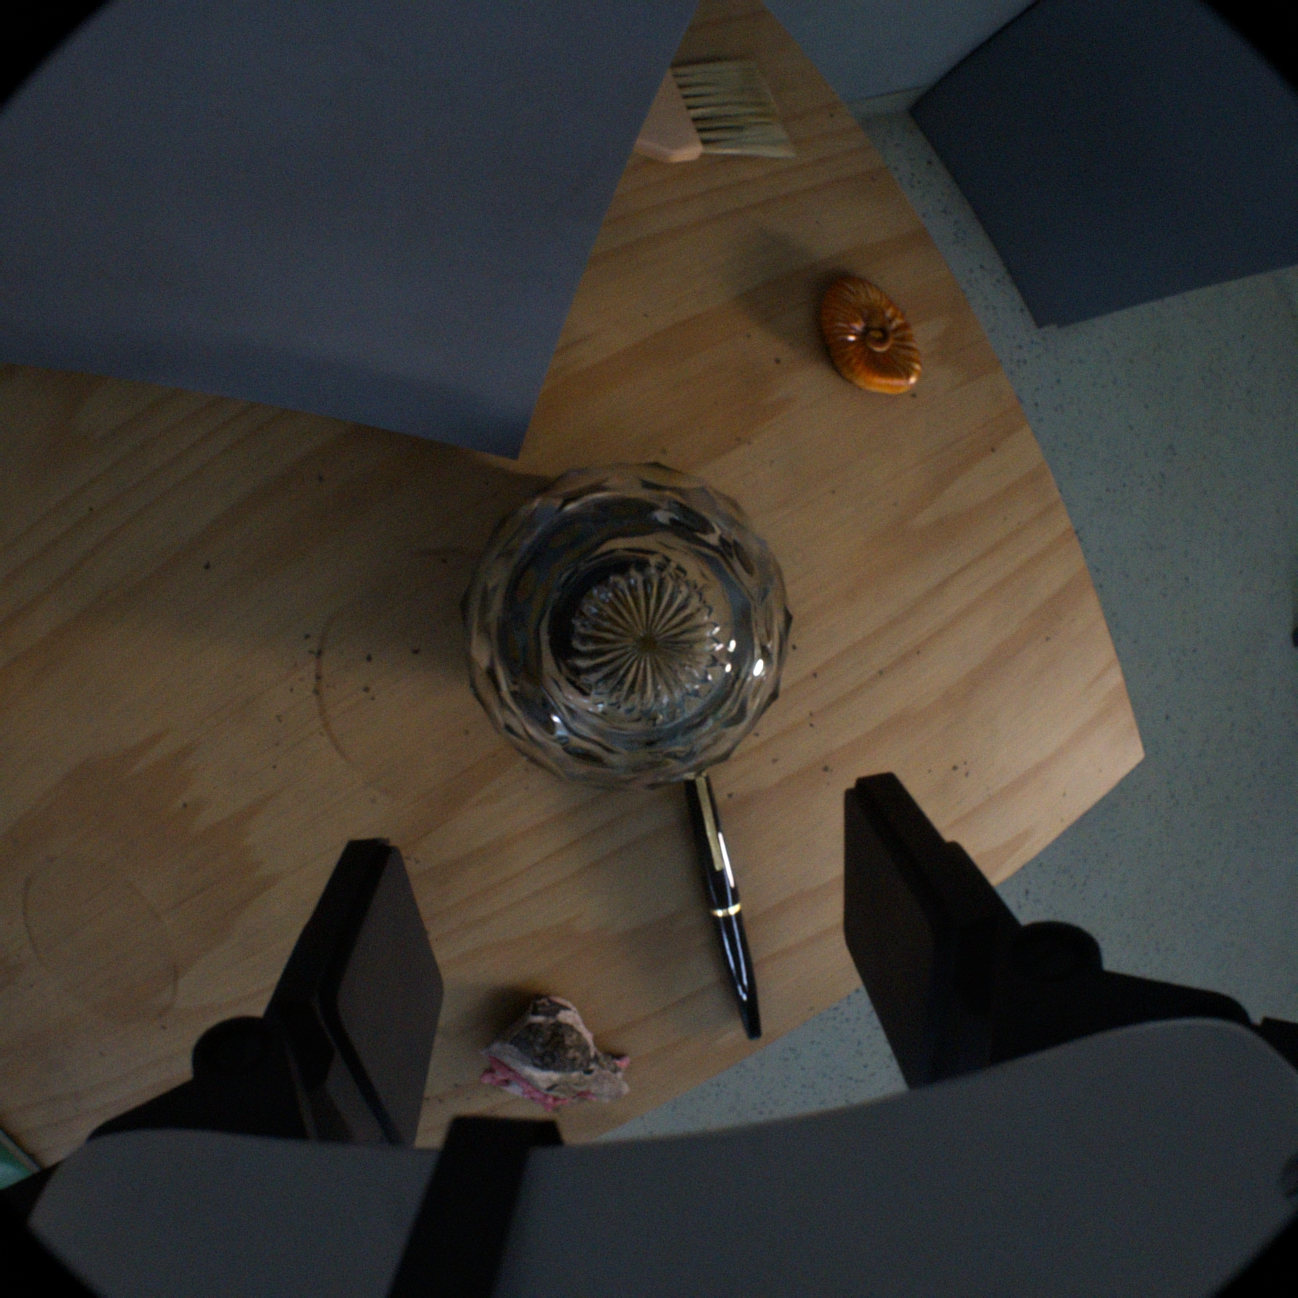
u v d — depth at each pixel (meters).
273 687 0.271
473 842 0.294
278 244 0.158
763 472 0.299
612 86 0.114
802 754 0.317
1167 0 0.455
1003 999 0.066
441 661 0.284
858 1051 1.228
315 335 0.196
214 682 0.266
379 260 0.165
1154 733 1.281
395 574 0.276
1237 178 0.573
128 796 0.262
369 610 0.276
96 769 0.258
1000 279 1.099
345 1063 0.077
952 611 0.323
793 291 0.292
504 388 0.216
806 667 0.313
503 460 0.279
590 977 0.312
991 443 0.318
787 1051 1.196
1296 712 1.407
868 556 0.312
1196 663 1.289
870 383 0.290
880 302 0.287
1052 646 0.338
